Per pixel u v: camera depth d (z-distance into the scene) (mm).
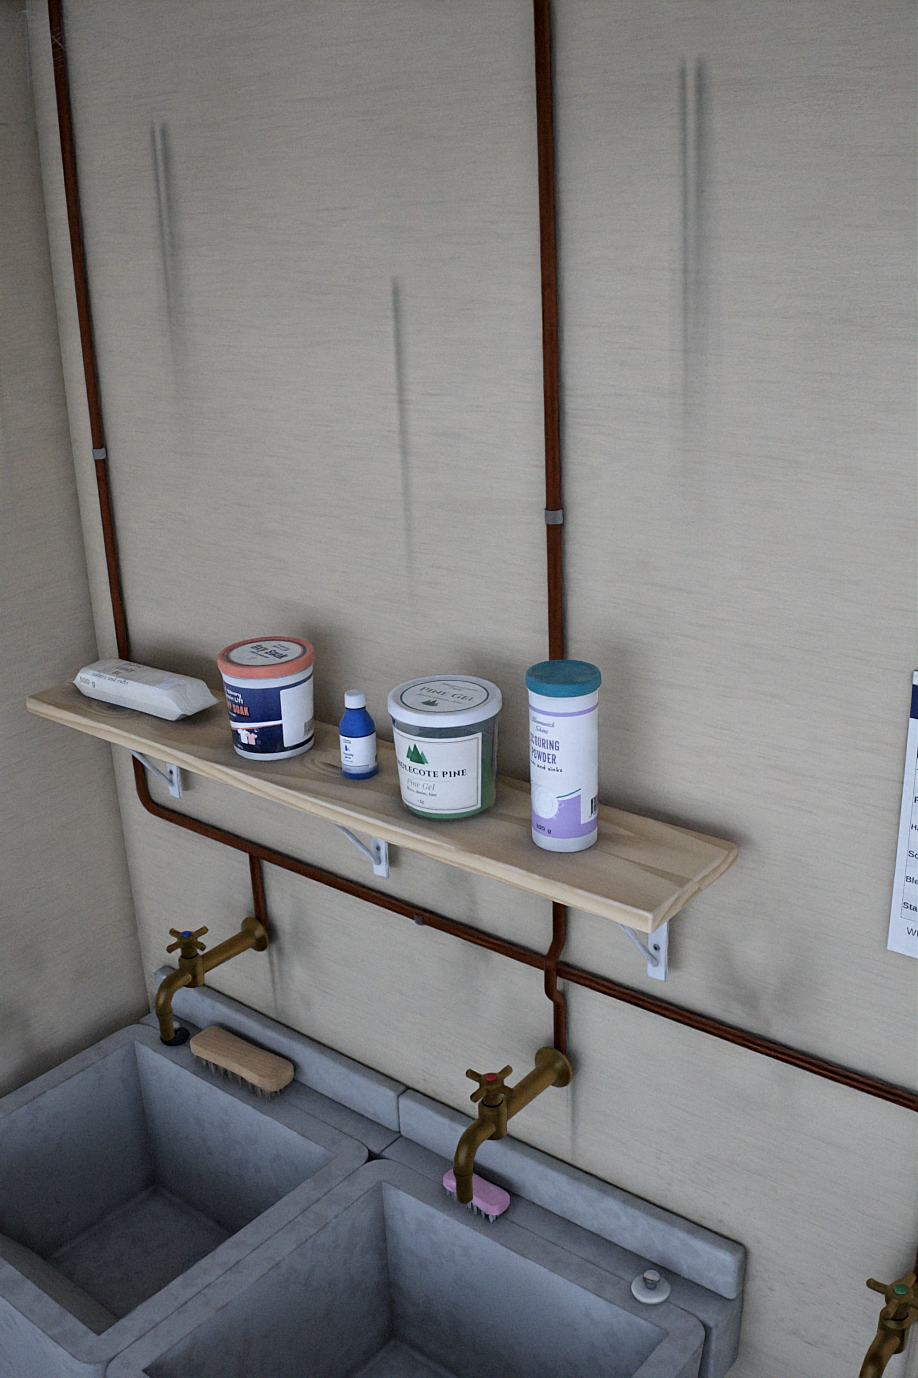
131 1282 1912
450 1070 1740
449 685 1415
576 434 1325
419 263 1388
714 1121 1468
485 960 1634
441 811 1377
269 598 1697
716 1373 1498
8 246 1738
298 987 1905
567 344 1300
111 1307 1865
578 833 1300
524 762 1497
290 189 1473
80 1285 1906
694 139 1149
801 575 1210
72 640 1947
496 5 1235
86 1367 1446
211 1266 1584
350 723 1471
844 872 1269
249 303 1568
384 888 1717
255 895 1874
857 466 1144
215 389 1650
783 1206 1438
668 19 1129
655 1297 1497
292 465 1600
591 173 1226
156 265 1655
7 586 1842
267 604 1703
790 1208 1432
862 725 1213
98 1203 2025
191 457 1717
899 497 1127
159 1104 2043
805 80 1069
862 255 1084
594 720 1274
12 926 1953
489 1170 1702
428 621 1530
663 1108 1513
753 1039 1382
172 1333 1483
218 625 1781
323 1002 1877
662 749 1369
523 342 1333
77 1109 1972
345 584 1600
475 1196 1646
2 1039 1973
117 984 2136
